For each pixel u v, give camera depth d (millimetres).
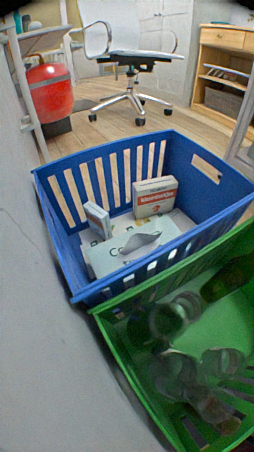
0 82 208
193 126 1084
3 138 178
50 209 325
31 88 514
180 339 363
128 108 1317
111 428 82
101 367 174
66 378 86
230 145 566
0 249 93
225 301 409
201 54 872
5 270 89
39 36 337
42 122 696
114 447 62
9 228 122
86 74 3486
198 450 118
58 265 263
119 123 1076
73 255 381
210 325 377
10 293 83
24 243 147
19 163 250
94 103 1462
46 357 81
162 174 536
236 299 410
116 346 217
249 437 152
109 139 919
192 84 1197
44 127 892
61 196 646
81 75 3449
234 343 346
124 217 535
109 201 506
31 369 61
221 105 1108
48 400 54
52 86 544
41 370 68
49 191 366
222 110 1128
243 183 307
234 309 395
